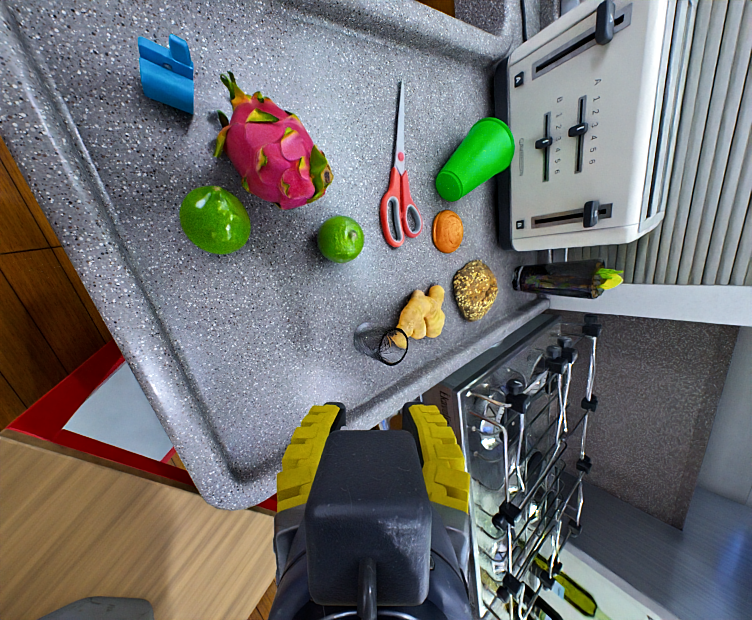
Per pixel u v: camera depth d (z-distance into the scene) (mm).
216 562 347
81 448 270
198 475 251
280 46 261
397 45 336
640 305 535
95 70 194
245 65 247
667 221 475
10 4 168
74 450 260
